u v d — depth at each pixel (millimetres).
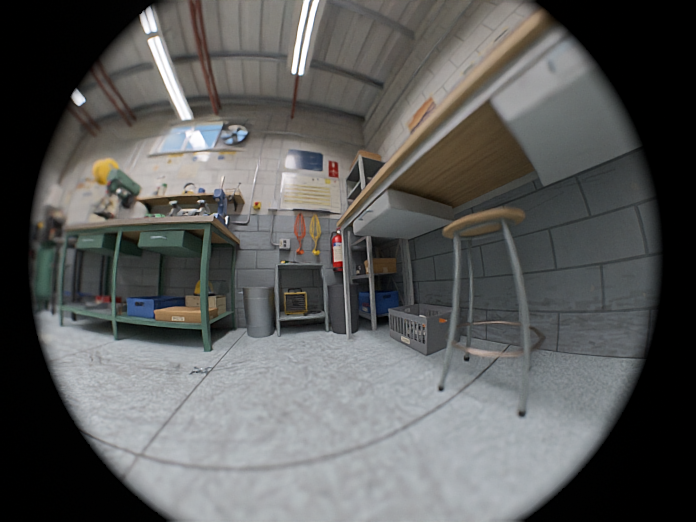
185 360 568
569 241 347
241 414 335
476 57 488
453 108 290
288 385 540
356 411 397
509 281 629
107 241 544
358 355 834
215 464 146
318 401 451
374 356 805
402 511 87
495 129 316
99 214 570
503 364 450
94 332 385
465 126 339
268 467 180
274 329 1368
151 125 1097
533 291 503
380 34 919
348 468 197
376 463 205
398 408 389
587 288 266
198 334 989
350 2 569
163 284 1067
